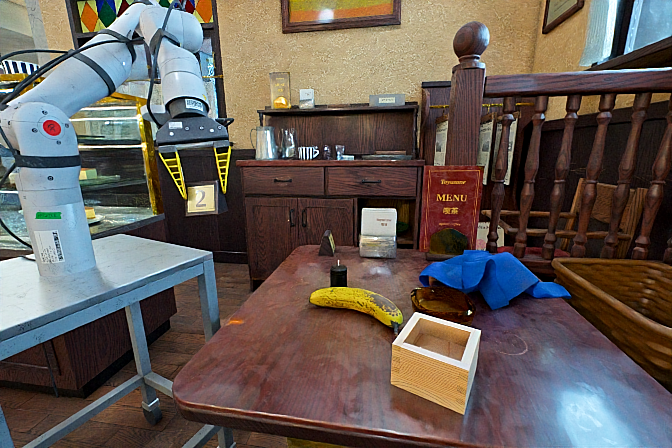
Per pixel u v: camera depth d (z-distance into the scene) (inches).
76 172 24.04
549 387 14.37
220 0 81.11
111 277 23.50
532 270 34.07
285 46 81.27
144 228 54.27
